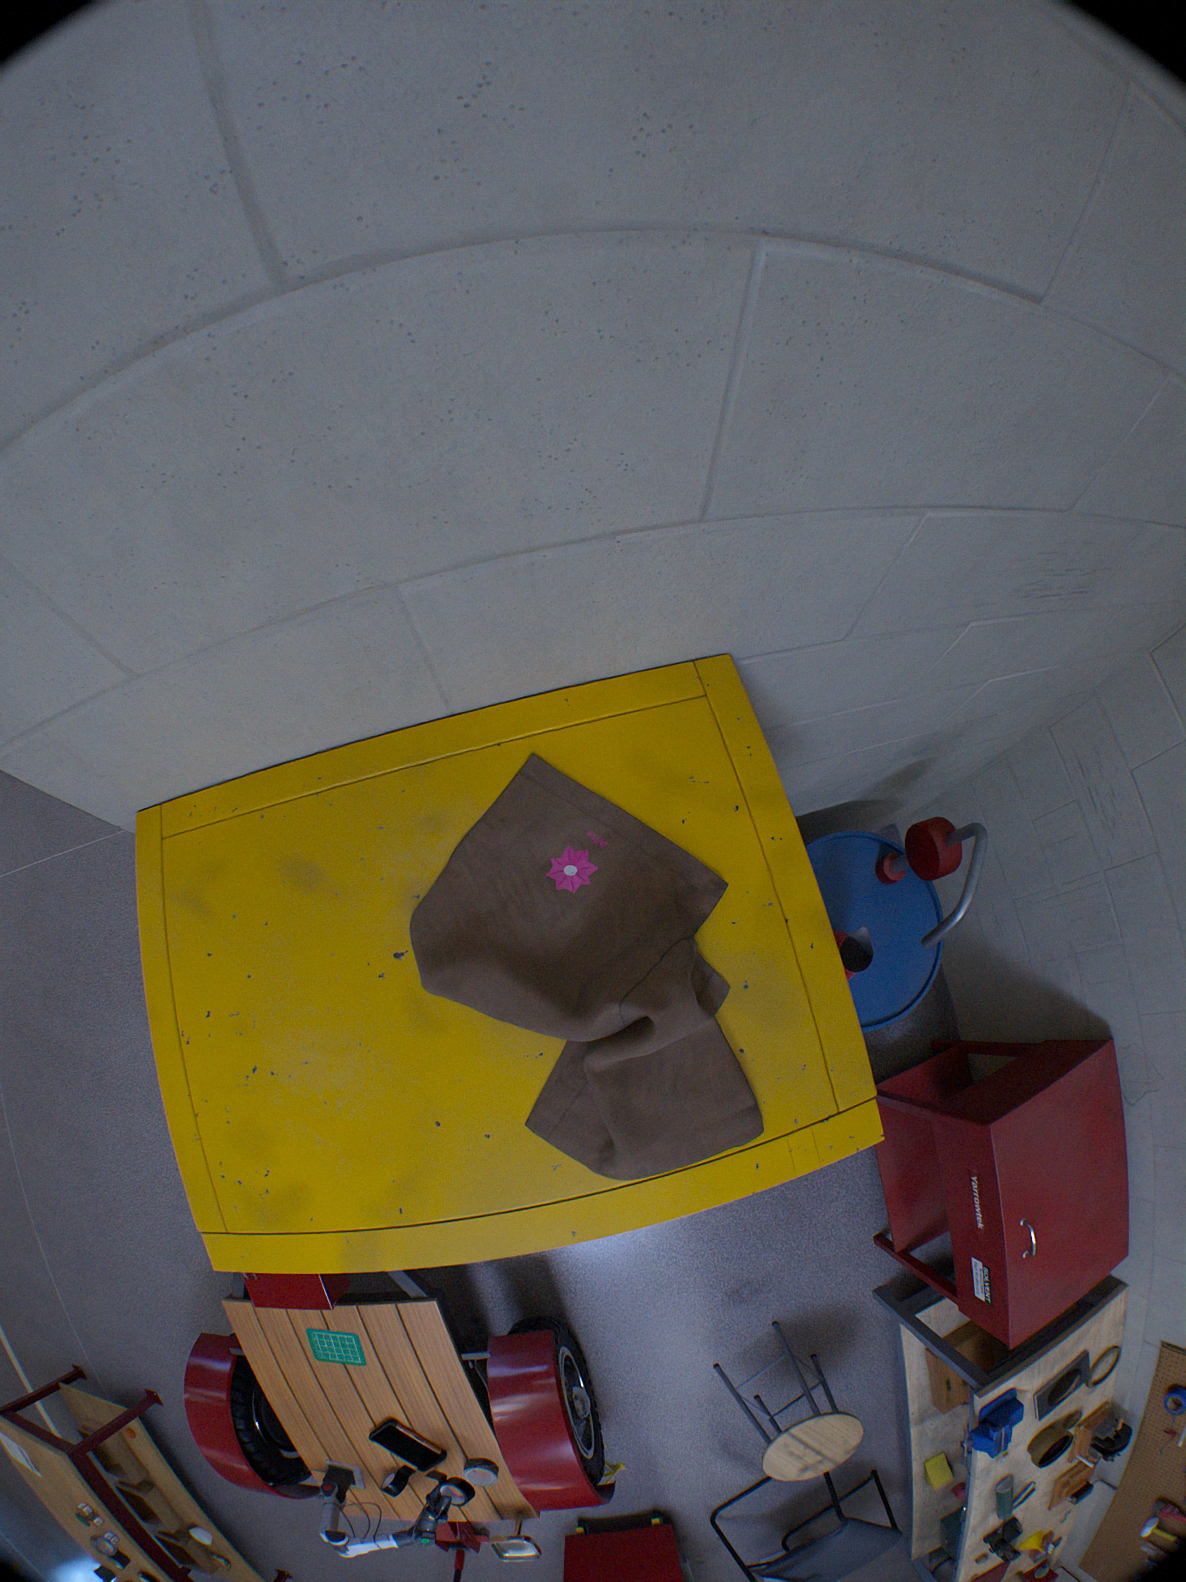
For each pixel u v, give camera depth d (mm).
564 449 272
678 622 463
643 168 127
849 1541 731
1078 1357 713
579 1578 795
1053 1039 1314
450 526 305
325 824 479
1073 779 1151
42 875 2127
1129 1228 861
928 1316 1350
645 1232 1735
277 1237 369
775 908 455
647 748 498
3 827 2206
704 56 73
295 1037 423
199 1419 845
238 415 191
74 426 151
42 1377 1142
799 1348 1535
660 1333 1592
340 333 173
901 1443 1270
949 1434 1098
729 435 282
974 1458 647
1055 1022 1306
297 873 466
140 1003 1963
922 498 355
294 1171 388
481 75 77
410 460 252
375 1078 415
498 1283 1668
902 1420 1328
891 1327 1530
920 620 548
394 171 110
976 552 435
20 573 202
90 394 143
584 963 432
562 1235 379
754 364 234
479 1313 1623
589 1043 409
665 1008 363
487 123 99
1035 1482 499
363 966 442
